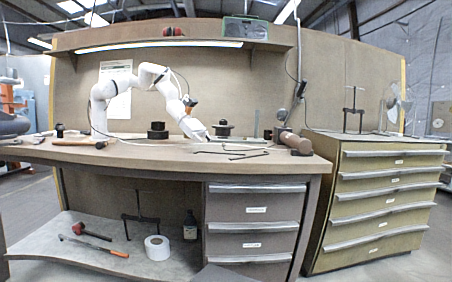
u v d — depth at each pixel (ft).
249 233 3.003
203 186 2.932
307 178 2.924
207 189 2.879
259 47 4.543
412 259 3.892
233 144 3.914
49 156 2.583
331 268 3.725
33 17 20.107
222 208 2.926
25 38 20.353
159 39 4.061
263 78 4.843
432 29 8.603
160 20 4.615
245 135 5.002
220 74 4.792
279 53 4.778
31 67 14.490
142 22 4.595
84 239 3.842
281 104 4.941
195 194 5.222
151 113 4.839
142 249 4.025
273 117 4.974
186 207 5.261
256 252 3.060
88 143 3.039
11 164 8.078
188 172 2.836
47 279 3.096
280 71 4.836
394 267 3.688
